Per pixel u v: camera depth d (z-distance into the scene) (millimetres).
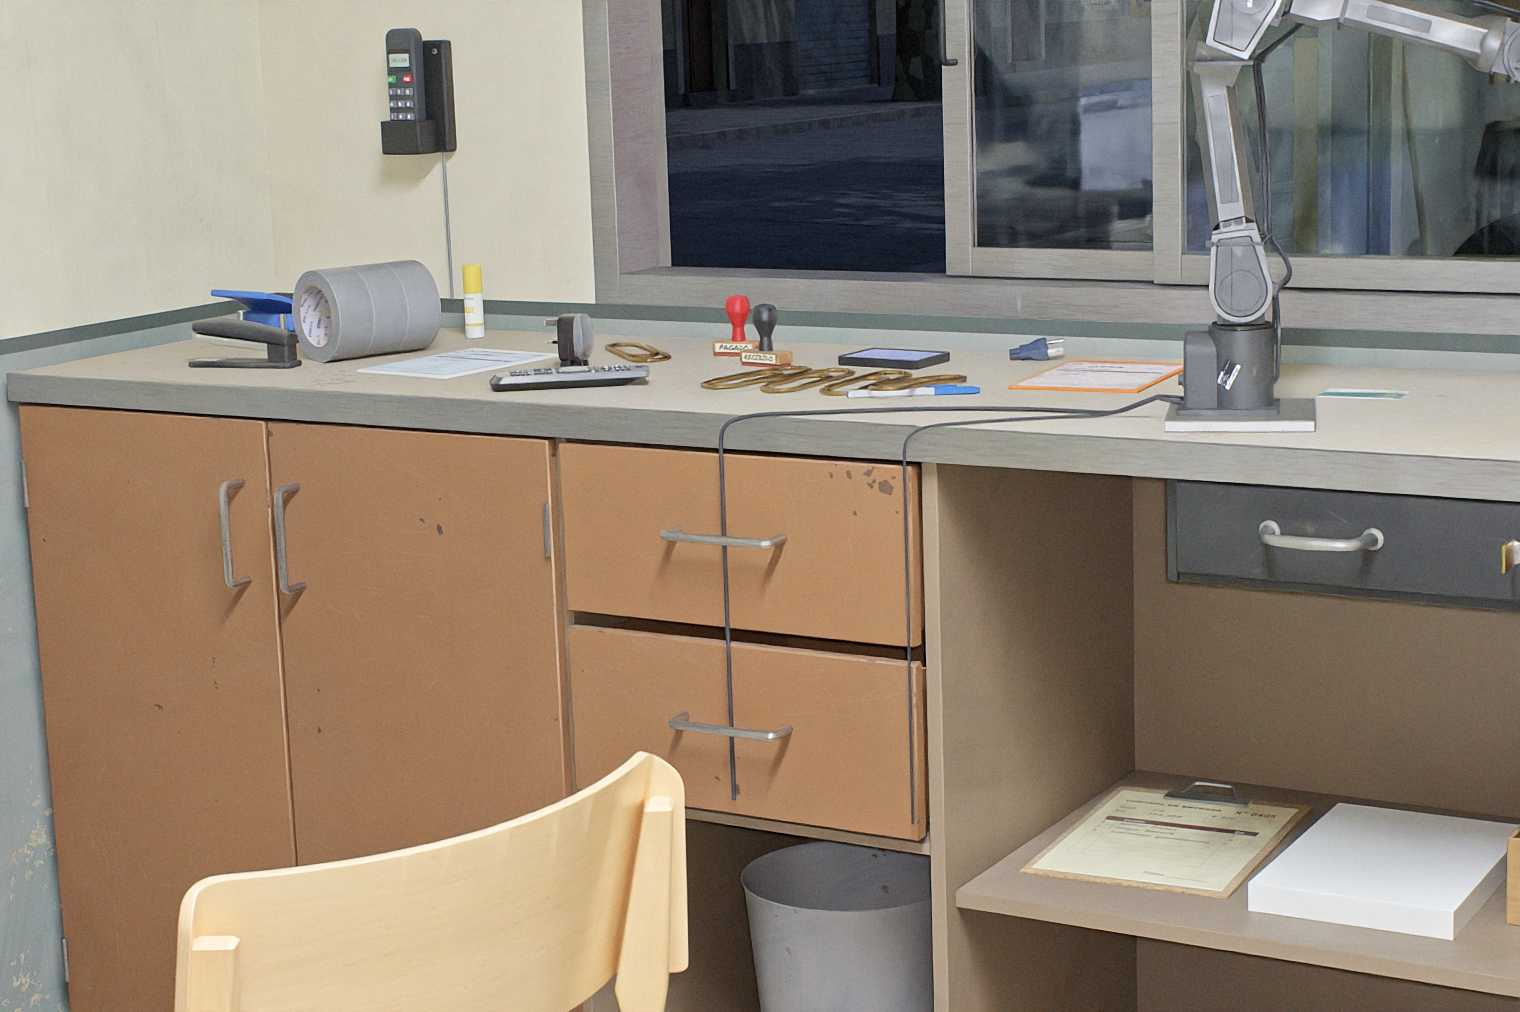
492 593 3028
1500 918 2684
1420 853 2797
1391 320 2987
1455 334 2952
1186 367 2652
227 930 1782
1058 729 3031
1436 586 2457
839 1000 3041
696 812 2957
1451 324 2953
